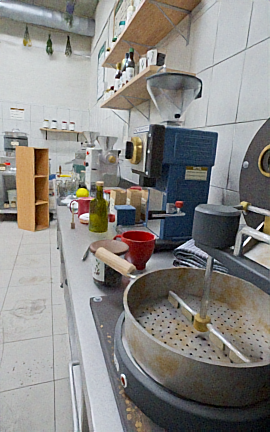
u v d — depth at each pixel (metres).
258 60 0.871
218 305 0.467
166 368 0.289
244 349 0.362
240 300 0.455
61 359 1.408
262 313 0.418
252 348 0.365
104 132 3.226
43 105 4.172
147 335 0.298
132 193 1.206
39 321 1.703
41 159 3.569
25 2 3.524
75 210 1.416
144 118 1.897
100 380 0.374
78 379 1.040
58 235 2.753
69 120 4.349
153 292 0.472
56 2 3.780
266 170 0.443
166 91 1.528
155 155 0.825
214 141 0.886
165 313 0.432
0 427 1.053
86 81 4.298
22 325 1.653
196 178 0.900
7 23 3.792
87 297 0.585
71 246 0.887
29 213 3.465
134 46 1.731
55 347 1.490
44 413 1.117
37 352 1.444
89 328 0.483
